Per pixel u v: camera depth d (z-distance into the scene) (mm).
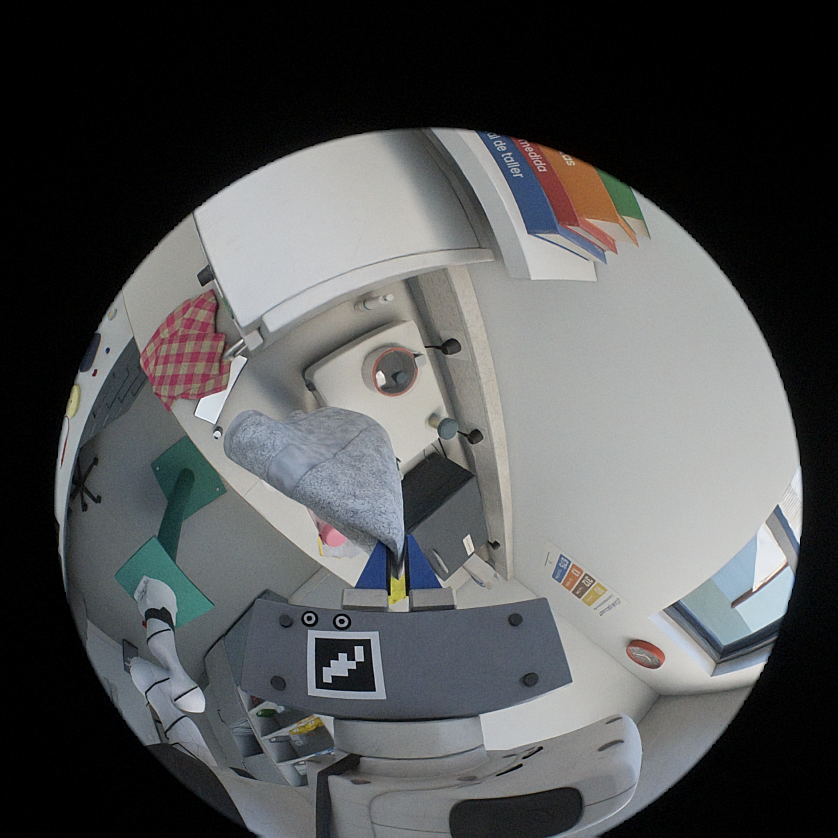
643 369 213
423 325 536
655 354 174
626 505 423
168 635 260
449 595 115
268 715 1024
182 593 417
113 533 414
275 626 81
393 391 440
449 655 83
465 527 789
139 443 516
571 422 432
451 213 113
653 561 409
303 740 889
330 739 986
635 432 305
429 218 113
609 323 208
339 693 65
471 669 79
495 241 210
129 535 565
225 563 1290
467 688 72
